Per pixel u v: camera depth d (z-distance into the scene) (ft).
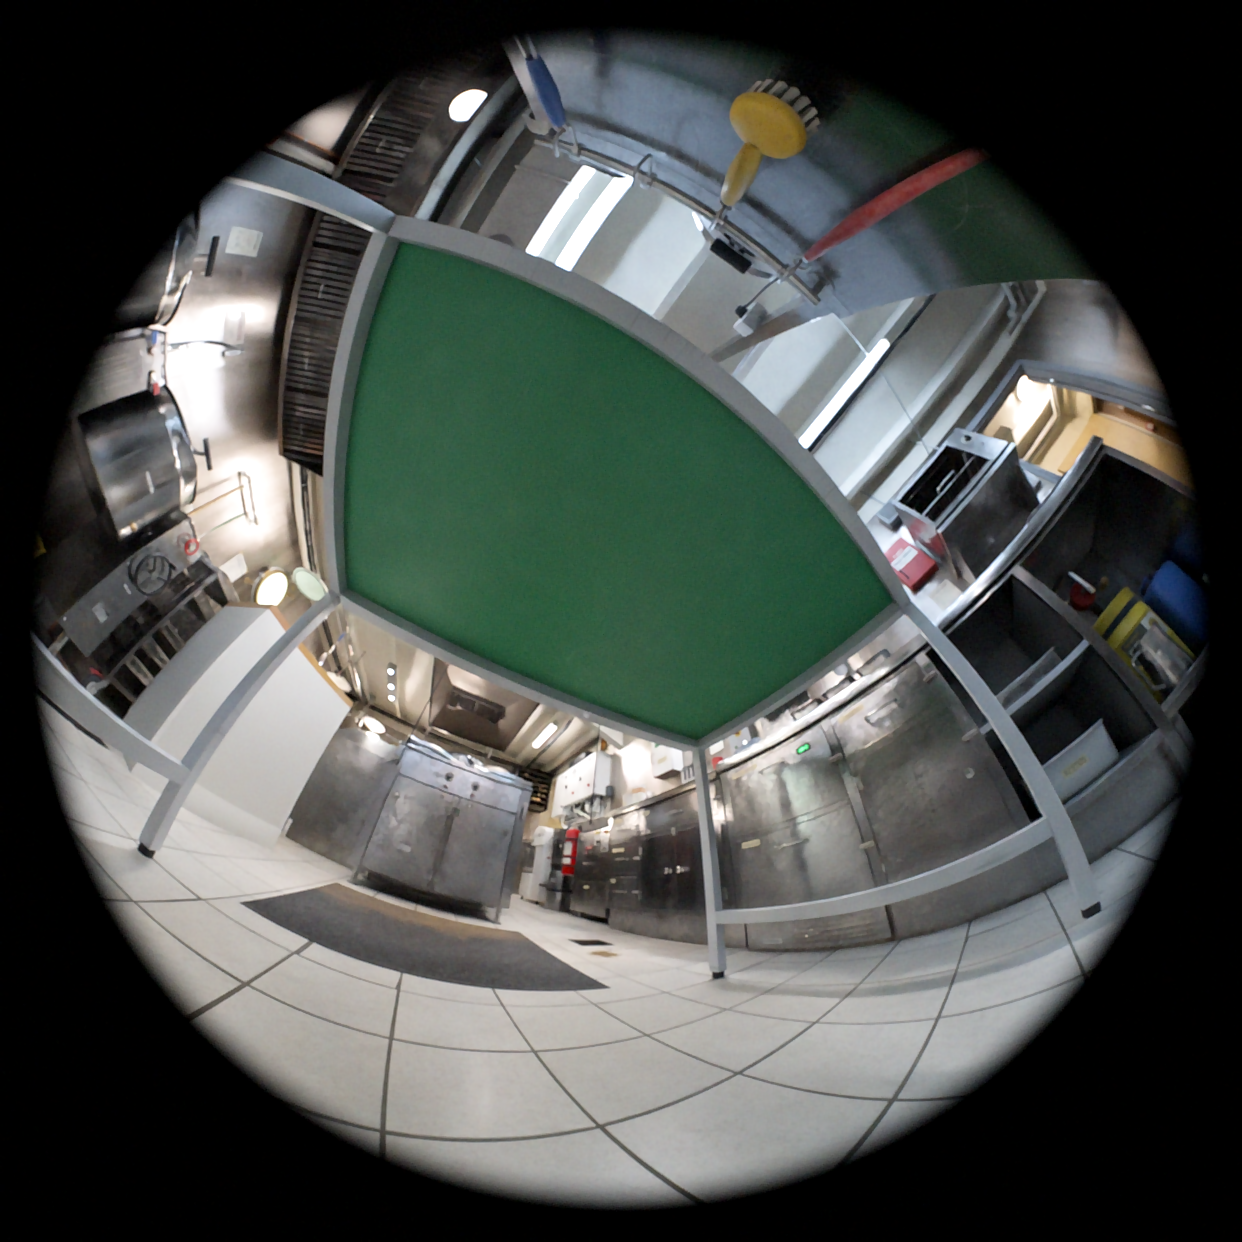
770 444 1.456
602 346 1.216
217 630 2.187
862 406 4.640
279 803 2.362
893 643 4.214
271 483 4.371
